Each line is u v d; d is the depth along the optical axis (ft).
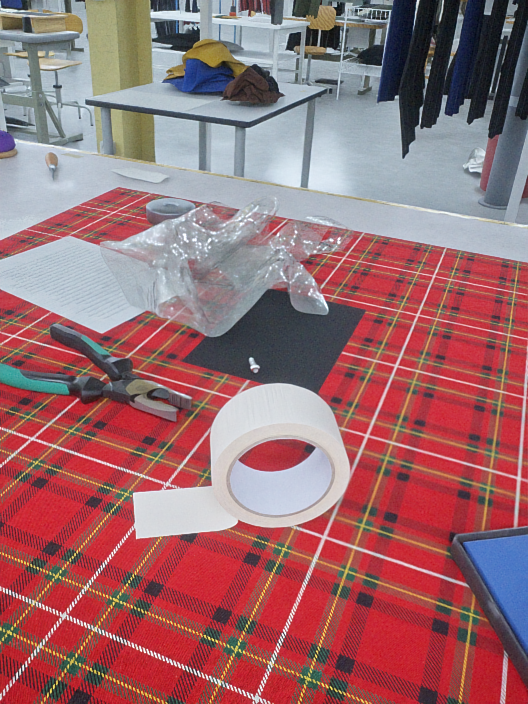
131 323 2.255
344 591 1.322
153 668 1.155
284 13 52.428
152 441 1.704
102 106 7.903
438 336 2.297
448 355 2.184
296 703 1.114
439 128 20.498
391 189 14.254
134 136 10.847
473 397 1.970
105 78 9.754
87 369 1.987
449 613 1.290
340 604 1.295
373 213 3.473
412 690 1.146
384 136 19.005
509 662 1.204
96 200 3.390
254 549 1.405
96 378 1.835
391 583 1.347
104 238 2.932
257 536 1.438
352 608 1.288
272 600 1.294
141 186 3.664
